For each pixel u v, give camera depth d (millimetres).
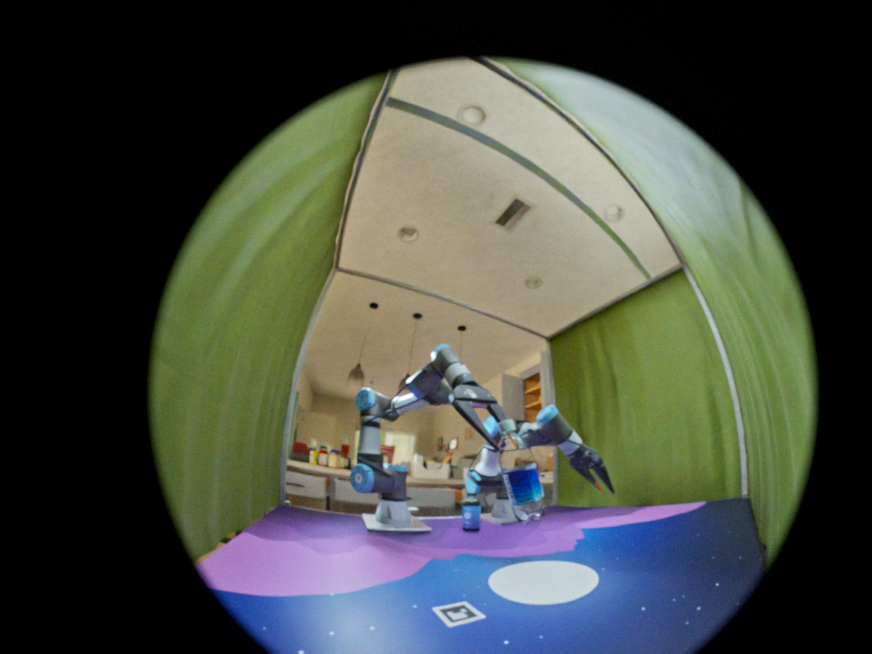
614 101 90
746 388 326
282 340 534
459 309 2736
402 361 4070
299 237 390
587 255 1819
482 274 2183
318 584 222
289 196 249
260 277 290
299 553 300
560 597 261
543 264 2007
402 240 1715
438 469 2111
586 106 160
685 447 741
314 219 426
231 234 148
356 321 2848
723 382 619
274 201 213
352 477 626
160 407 97
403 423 7113
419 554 465
